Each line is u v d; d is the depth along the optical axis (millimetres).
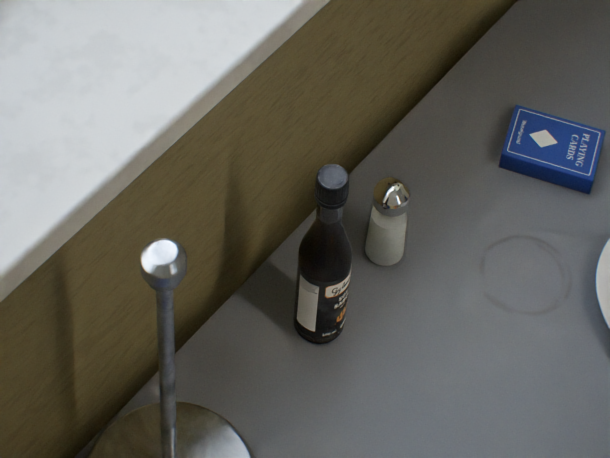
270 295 1312
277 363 1269
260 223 1340
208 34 1097
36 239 973
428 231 1366
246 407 1240
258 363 1268
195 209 1213
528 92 1482
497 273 1342
